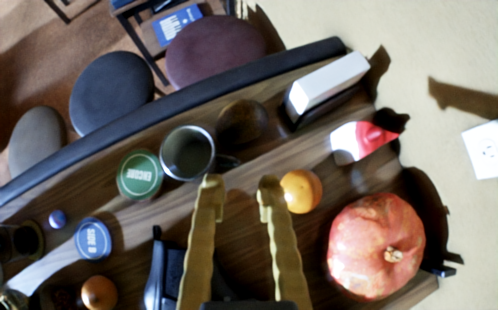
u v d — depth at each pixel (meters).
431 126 0.334
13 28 1.561
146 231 0.429
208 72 0.753
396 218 0.339
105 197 0.437
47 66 1.479
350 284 0.340
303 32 0.629
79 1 1.574
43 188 0.437
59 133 0.727
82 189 0.439
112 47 1.491
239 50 0.765
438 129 0.320
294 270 0.133
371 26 0.370
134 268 0.418
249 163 0.449
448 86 0.270
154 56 1.177
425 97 0.323
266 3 0.772
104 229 0.422
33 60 1.492
